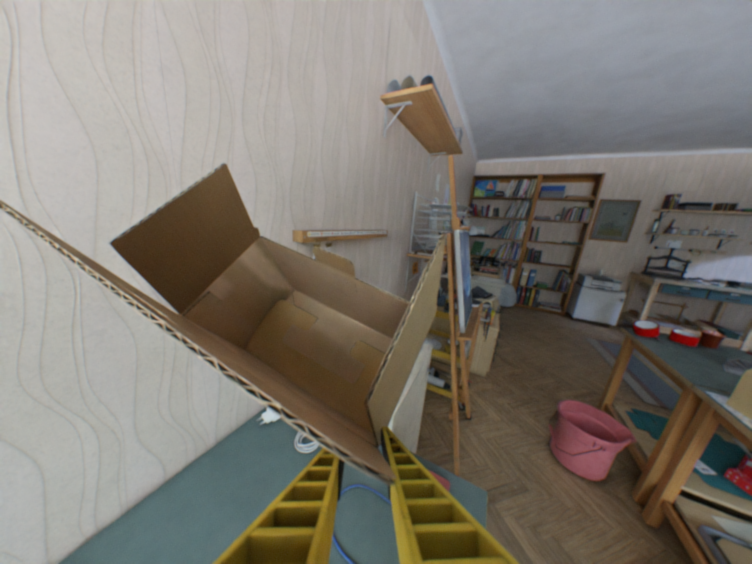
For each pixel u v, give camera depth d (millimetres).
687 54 1490
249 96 543
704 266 3203
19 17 278
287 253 291
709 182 3038
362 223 1099
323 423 70
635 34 1380
